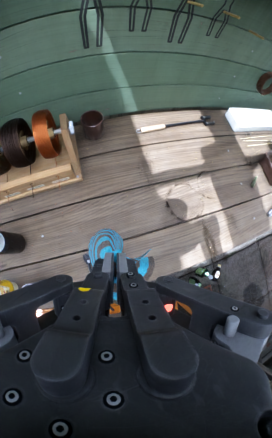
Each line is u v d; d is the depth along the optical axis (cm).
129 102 56.8
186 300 6.9
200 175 61.9
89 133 53.8
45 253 48.9
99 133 55.6
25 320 5.3
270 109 77.5
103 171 56.8
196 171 62.0
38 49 26.5
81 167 55.9
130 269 10.7
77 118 56.8
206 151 64.6
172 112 66.2
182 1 22.1
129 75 44.5
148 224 55.4
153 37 32.5
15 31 19.4
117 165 57.9
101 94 49.2
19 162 39.2
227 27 29.4
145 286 7.7
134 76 45.3
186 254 55.3
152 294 6.2
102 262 11.5
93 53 33.5
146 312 5.1
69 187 54.0
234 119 65.9
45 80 36.3
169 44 35.4
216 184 62.2
